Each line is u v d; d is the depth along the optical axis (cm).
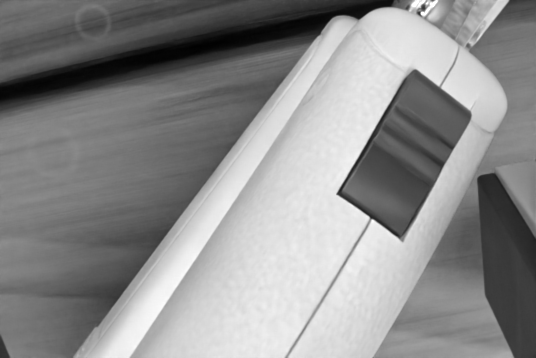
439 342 14.0
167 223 13.7
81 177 13.5
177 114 13.1
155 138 13.2
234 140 13.1
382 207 7.8
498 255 8.4
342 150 7.8
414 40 8.4
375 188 7.8
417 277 8.1
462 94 8.5
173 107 13.0
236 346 7.3
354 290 7.6
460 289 13.6
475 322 13.8
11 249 14.1
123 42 12.8
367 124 8.0
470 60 8.7
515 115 12.6
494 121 8.7
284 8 12.5
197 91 12.9
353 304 7.5
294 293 7.4
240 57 13.0
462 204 13.2
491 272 8.9
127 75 13.6
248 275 7.5
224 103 12.9
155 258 11.9
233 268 7.6
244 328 7.3
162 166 13.4
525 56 12.3
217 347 7.3
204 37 15.2
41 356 14.7
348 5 14.8
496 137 12.8
